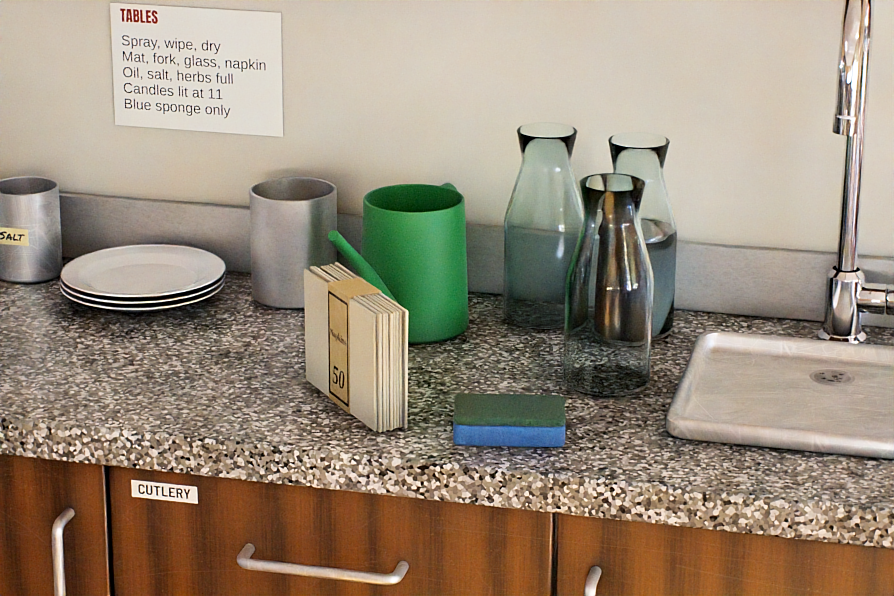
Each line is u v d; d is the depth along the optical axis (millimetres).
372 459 2197
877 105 2490
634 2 2517
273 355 2457
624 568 2192
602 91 2558
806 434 2208
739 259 2572
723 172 2555
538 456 2201
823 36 2480
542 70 2567
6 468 2321
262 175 2688
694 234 2586
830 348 2445
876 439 2194
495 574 2227
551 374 2410
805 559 2145
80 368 2416
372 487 2206
